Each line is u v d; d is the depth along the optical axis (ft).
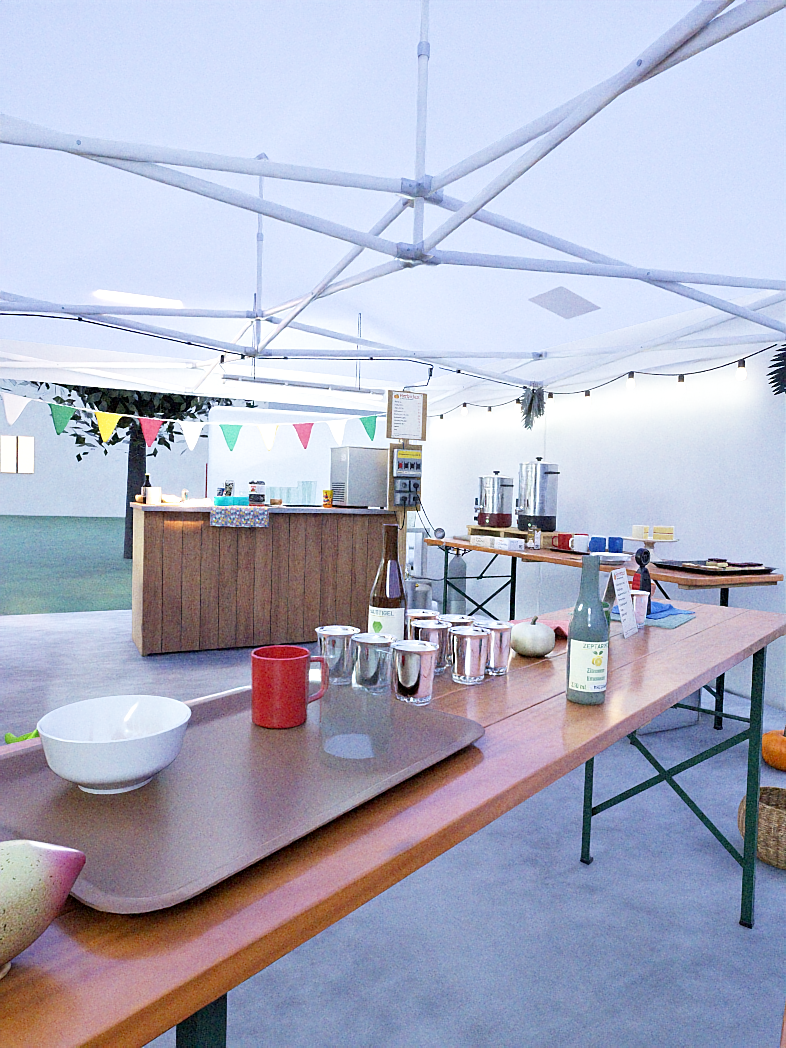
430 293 14.752
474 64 8.632
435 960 5.255
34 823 2.064
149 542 14.090
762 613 6.386
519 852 6.876
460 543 14.048
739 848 7.083
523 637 4.356
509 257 7.789
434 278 13.996
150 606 14.163
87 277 14.613
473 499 18.528
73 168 9.604
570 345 15.057
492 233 11.557
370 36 8.821
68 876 1.516
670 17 6.972
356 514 16.120
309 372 19.989
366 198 12.128
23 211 10.764
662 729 10.535
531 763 2.662
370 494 16.198
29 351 16.798
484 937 5.544
